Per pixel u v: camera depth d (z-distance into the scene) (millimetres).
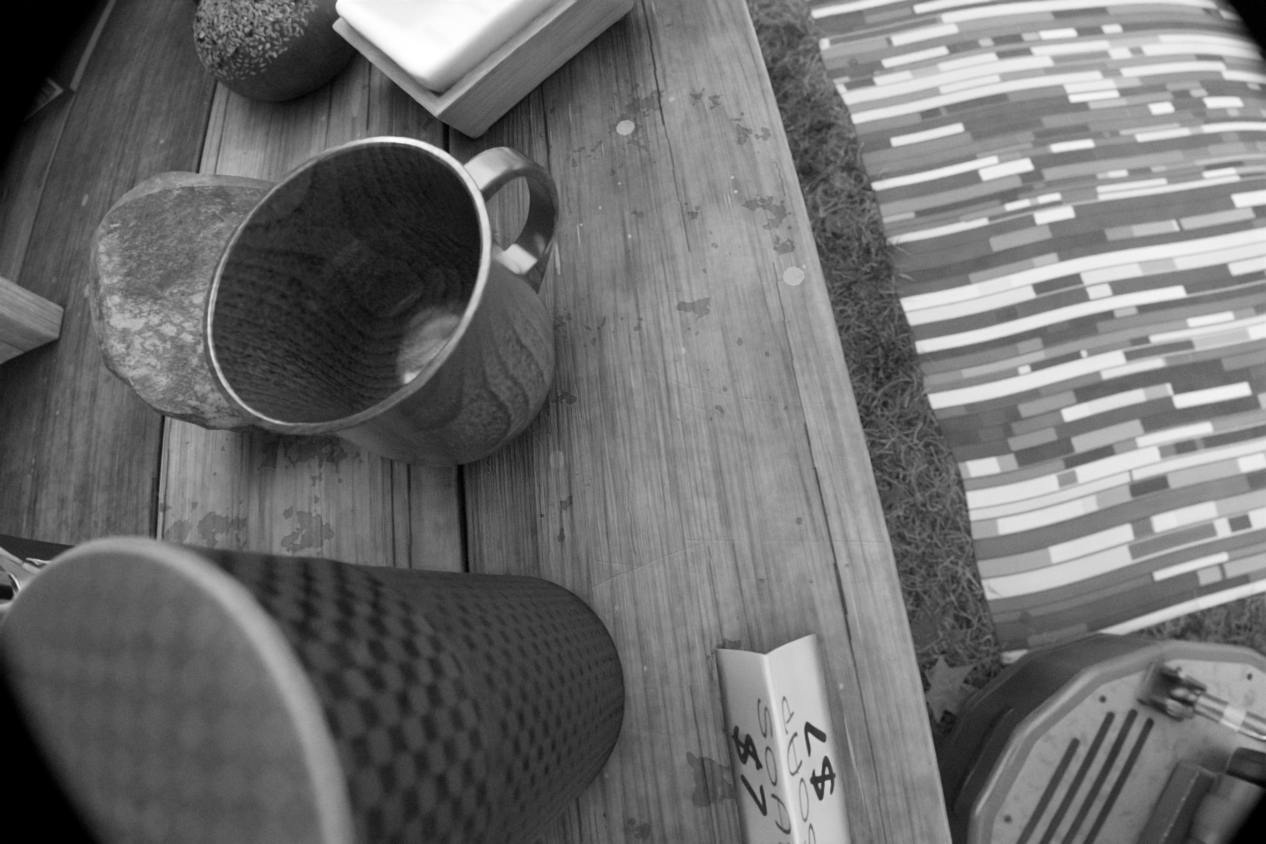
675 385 233
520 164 177
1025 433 918
